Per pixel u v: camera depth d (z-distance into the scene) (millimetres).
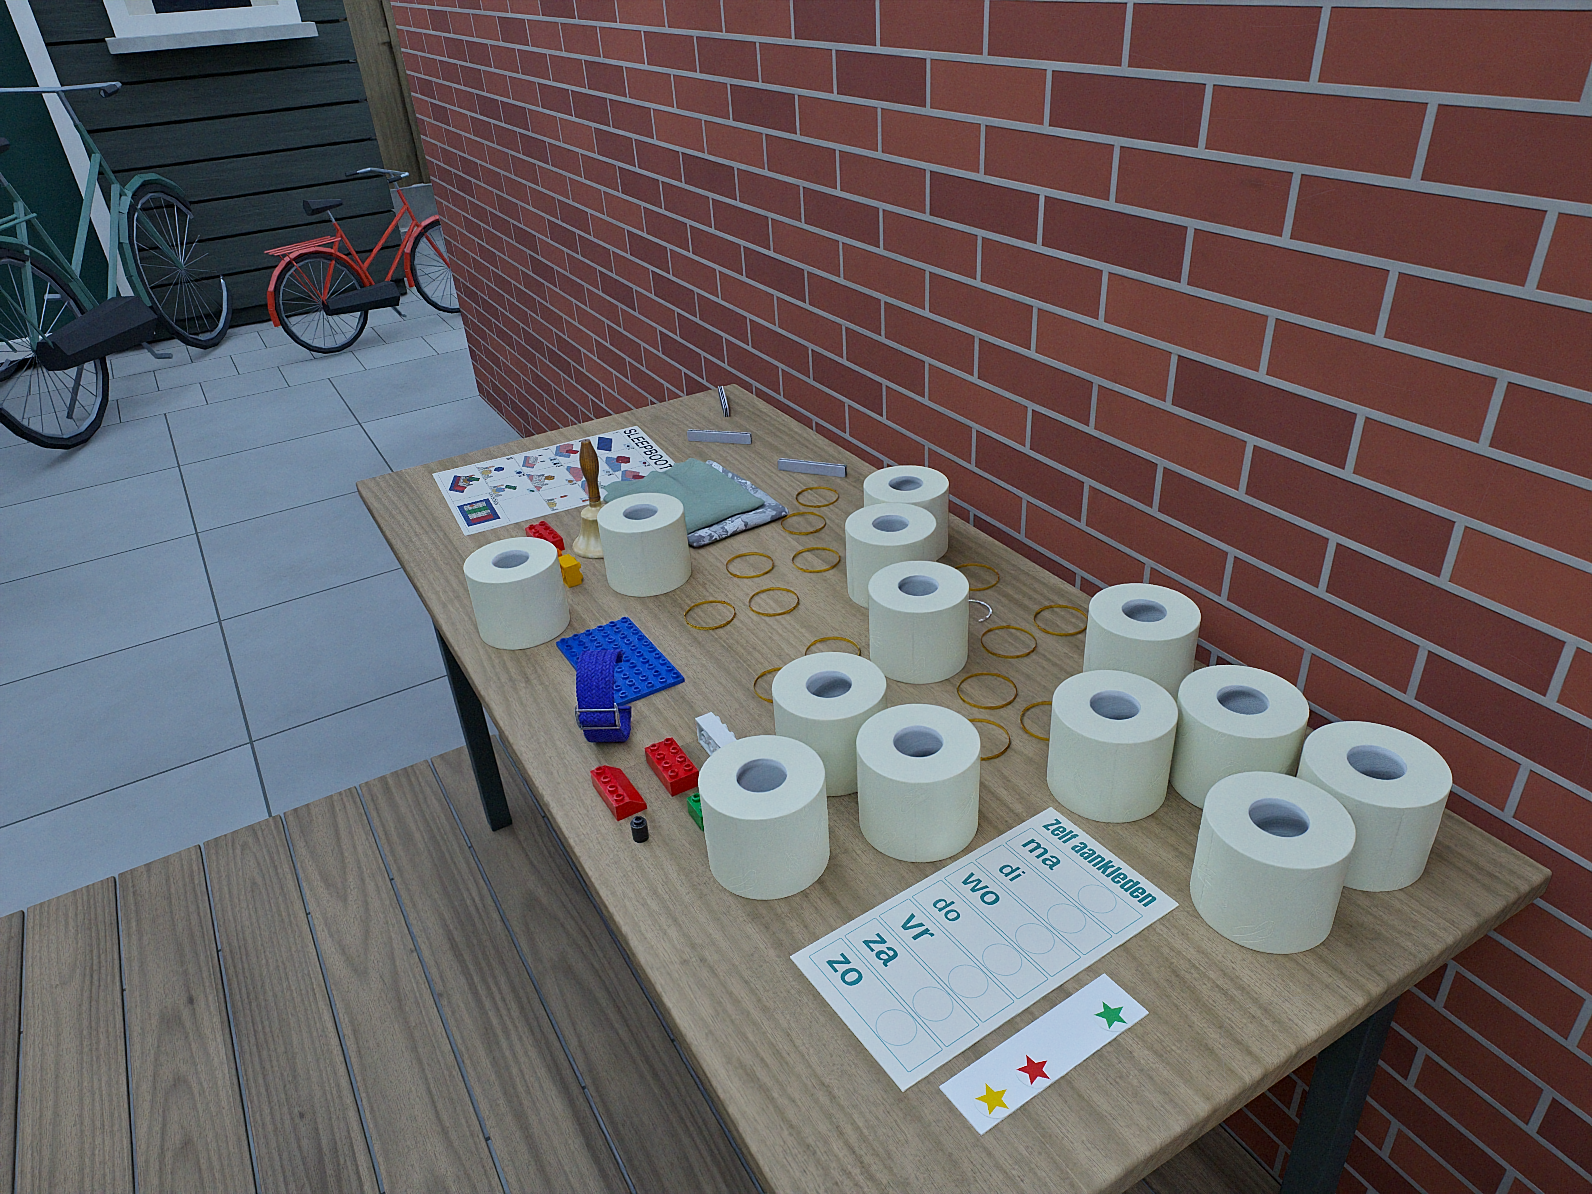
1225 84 1019
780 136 1720
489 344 3794
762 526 1566
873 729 1007
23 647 2811
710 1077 820
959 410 1533
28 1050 1747
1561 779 948
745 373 2095
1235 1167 1469
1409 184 902
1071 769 1013
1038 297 1323
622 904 970
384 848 2084
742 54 1743
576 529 1592
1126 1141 759
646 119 2127
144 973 1863
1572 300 825
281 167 4938
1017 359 1392
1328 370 1017
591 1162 1527
